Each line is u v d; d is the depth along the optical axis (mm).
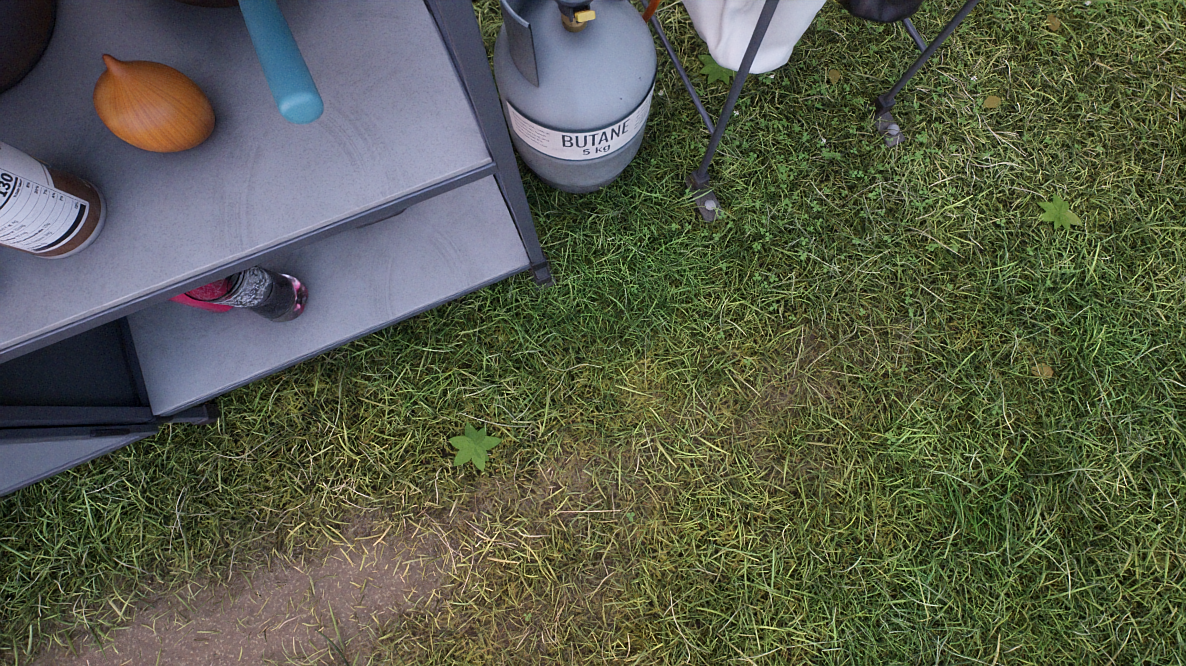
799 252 811
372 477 756
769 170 872
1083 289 848
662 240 800
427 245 705
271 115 417
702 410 780
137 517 736
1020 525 757
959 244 853
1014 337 828
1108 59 937
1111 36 951
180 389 657
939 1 955
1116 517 771
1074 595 750
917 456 768
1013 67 927
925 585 716
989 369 816
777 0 491
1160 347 831
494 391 786
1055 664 725
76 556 721
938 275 846
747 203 835
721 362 796
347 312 683
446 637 715
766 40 627
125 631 705
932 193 871
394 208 421
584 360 796
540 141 681
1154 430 795
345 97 422
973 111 880
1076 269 846
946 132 900
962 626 713
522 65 594
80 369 600
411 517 747
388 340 786
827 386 803
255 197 402
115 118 353
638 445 766
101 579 709
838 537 758
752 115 895
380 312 685
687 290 828
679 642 718
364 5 440
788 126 894
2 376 515
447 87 427
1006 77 927
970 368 809
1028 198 869
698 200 857
